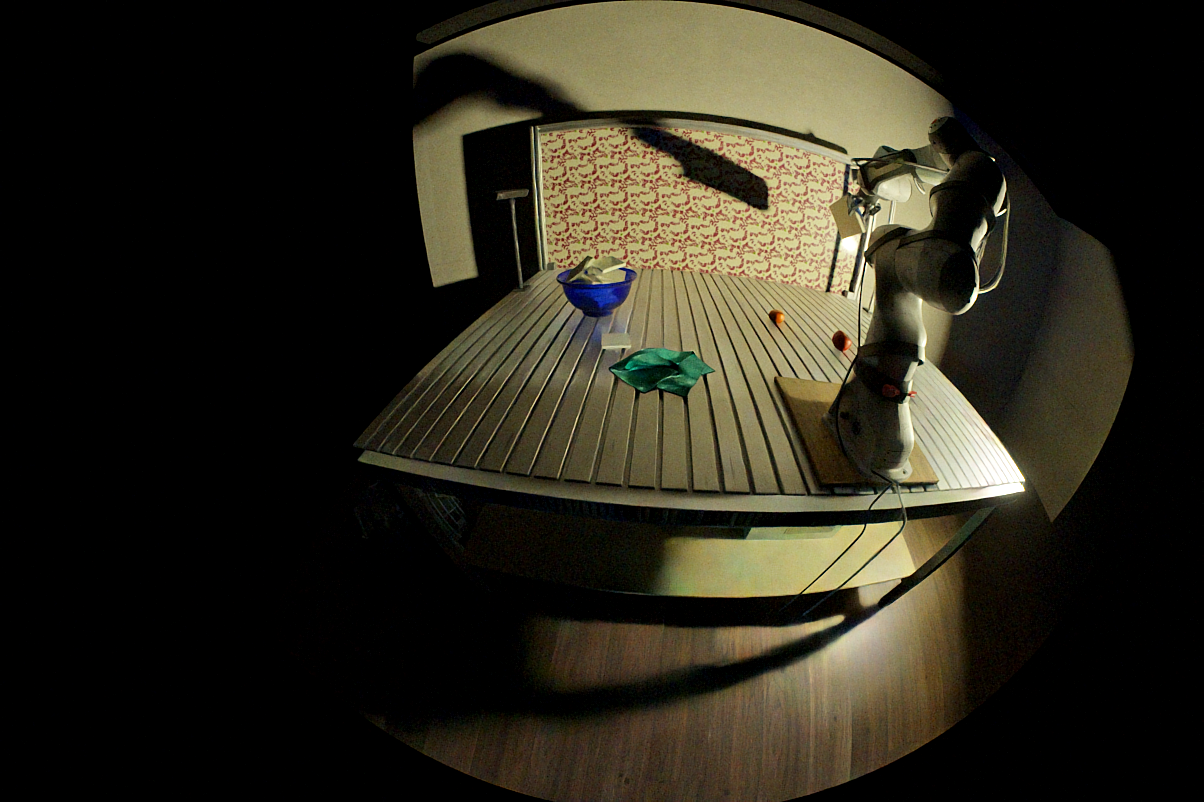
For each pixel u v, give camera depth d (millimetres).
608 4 613
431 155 1235
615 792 486
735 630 924
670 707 726
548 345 790
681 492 439
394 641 810
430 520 709
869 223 1047
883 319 380
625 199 1244
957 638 605
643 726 678
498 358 743
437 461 477
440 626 901
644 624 966
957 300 234
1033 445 1109
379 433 528
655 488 456
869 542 898
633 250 1399
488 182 1369
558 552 954
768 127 1019
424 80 875
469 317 1937
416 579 1037
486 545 959
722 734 630
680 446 506
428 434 535
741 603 1003
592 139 1066
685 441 517
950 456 451
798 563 883
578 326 891
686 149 1056
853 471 431
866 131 849
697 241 1331
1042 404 997
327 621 779
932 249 242
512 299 1111
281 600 755
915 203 1003
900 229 300
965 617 661
